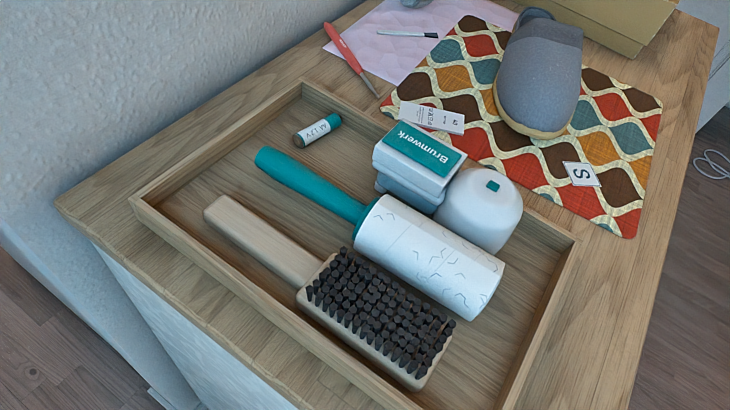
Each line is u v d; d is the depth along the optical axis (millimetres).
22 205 338
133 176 364
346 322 280
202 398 840
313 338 279
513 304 341
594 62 584
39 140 321
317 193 337
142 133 403
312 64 488
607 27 594
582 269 378
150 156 379
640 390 1215
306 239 347
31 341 1051
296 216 358
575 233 401
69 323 1090
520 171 436
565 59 454
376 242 311
